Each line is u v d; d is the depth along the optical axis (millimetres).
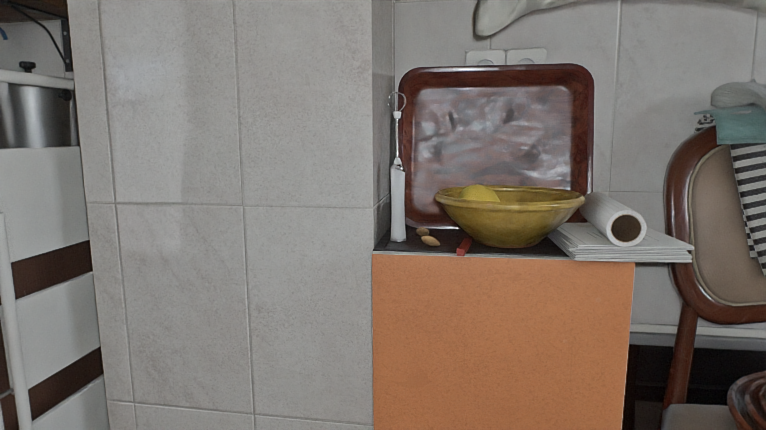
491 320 792
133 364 968
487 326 794
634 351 1074
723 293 902
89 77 888
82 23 874
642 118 1016
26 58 1222
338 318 882
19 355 850
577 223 907
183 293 925
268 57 829
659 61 994
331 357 896
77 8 871
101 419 1102
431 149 1059
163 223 909
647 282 1065
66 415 1001
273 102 840
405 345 822
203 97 859
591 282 757
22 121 1058
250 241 887
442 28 1052
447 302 799
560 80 1003
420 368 824
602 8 996
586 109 959
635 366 1076
